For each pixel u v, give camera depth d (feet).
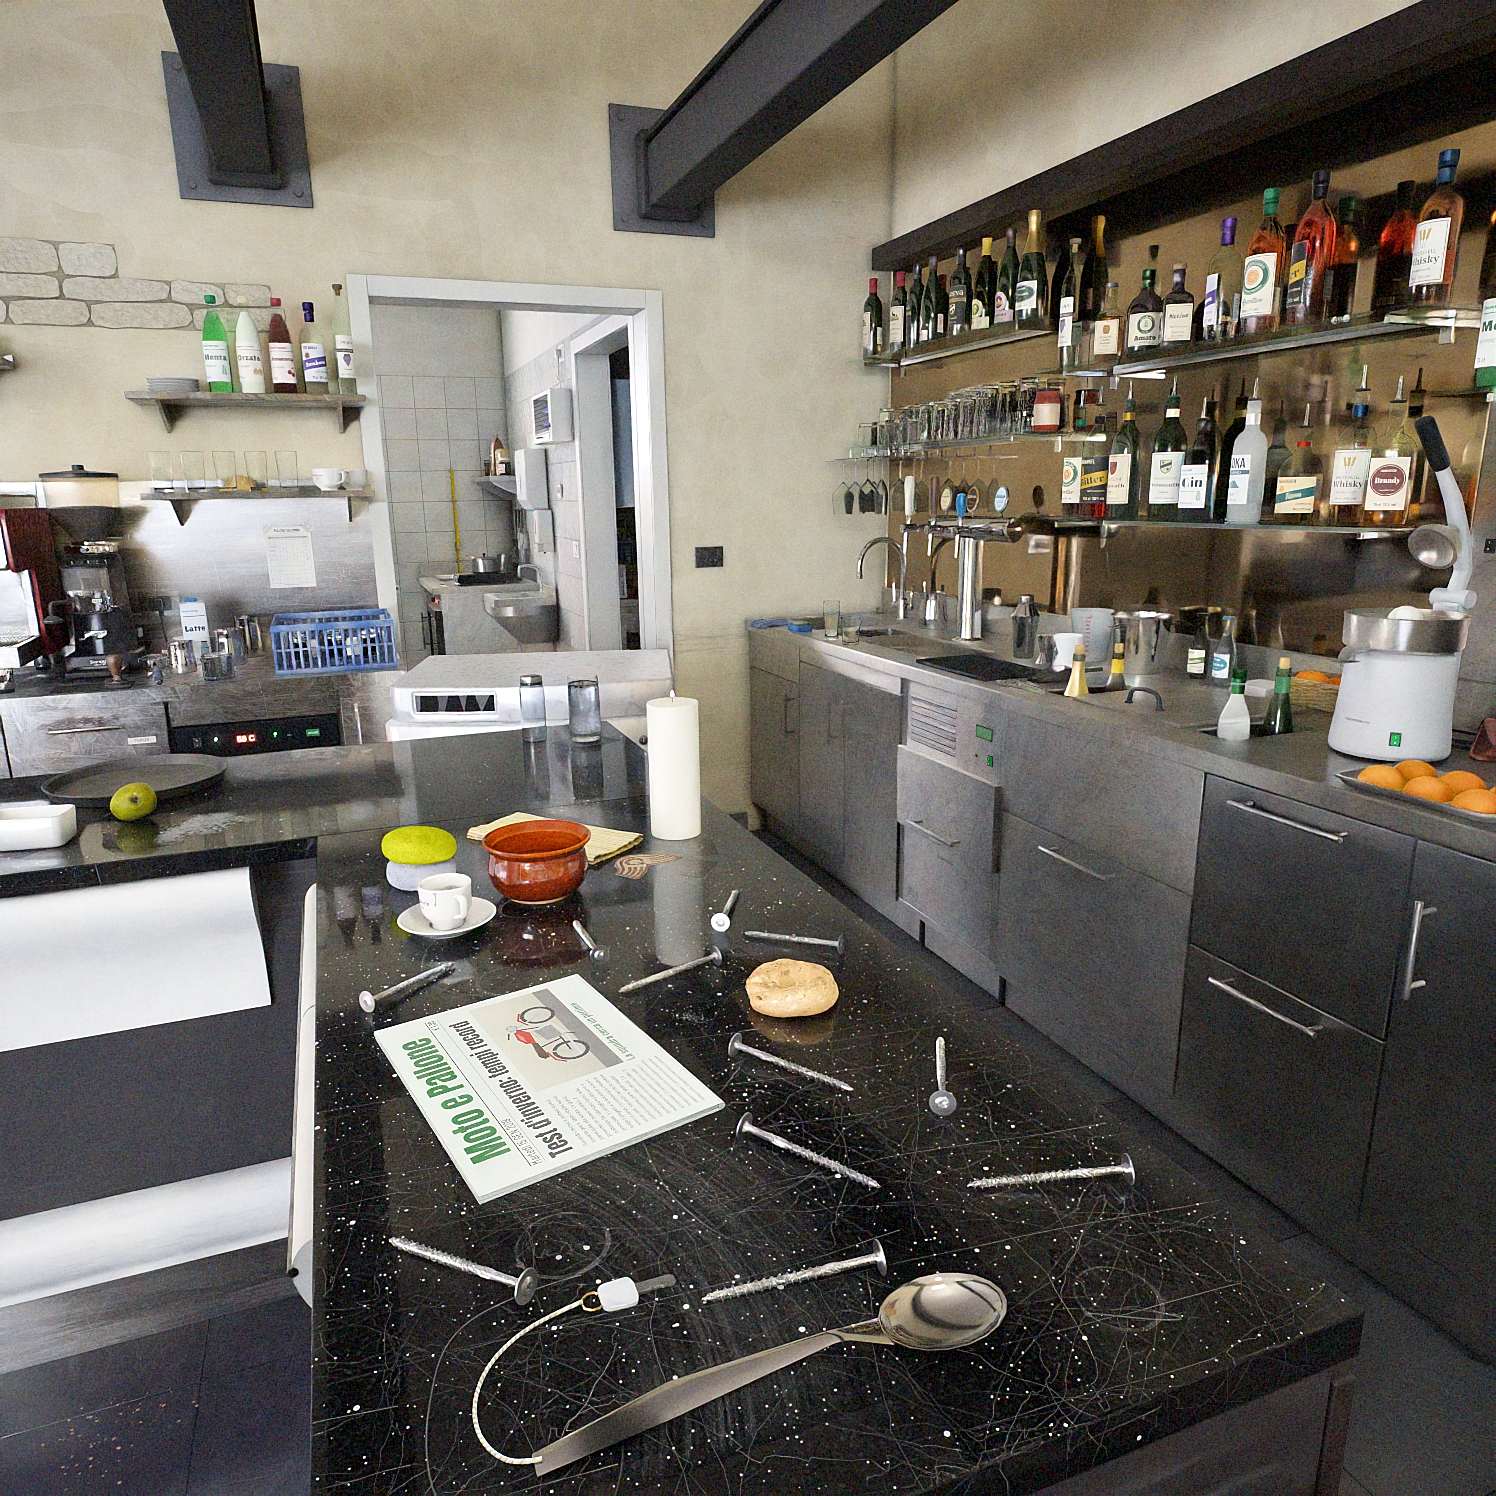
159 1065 5.396
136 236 10.628
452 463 22.833
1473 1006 5.302
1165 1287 2.197
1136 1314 2.127
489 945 3.923
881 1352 2.045
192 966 5.287
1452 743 6.797
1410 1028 5.638
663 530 13.277
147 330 10.839
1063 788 8.179
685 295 12.768
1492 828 5.137
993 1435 1.862
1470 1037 5.333
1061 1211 2.433
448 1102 2.873
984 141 11.568
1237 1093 6.831
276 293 11.188
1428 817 5.354
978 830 9.268
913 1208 2.452
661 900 4.327
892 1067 3.050
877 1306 2.160
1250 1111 6.743
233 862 5.110
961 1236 2.357
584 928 4.062
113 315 10.681
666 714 4.917
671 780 4.994
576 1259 2.307
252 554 11.629
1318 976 6.152
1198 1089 7.155
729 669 14.079
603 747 6.947
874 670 10.870
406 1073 3.021
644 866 4.717
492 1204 2.491
